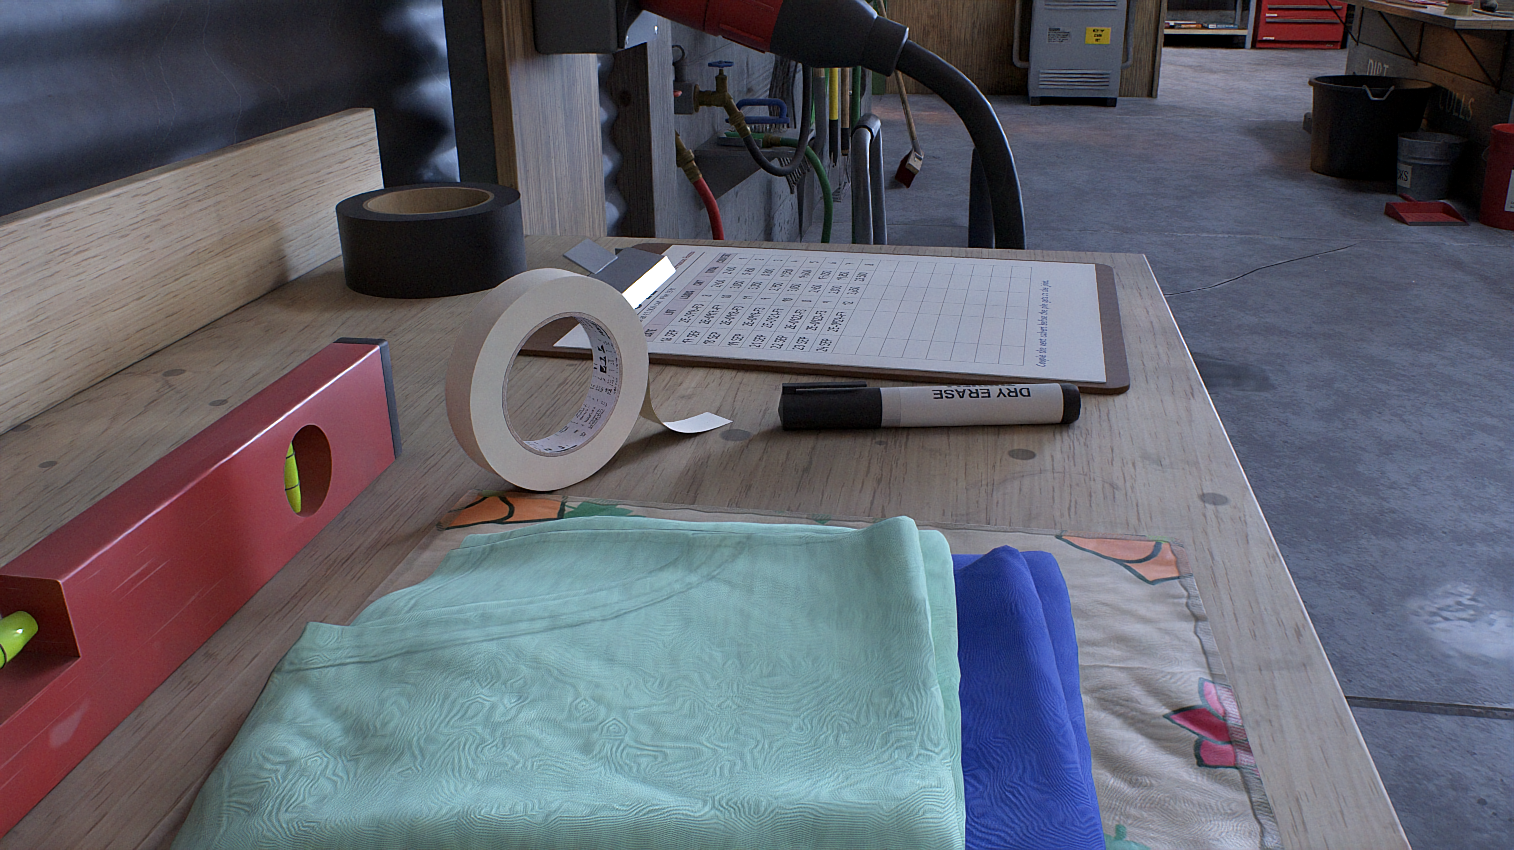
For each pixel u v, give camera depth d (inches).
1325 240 175.96
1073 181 216.47
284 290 29.60
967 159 237.54
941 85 40.87
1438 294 149.52
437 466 19.74
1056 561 15.48
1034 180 217.65
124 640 13.34
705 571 14.46
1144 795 12.01
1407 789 64.38
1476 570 85.98
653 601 13.75
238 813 10.80
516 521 17.80
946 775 10.51
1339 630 79.11
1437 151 195.62
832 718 11.59
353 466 18.50
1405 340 133.29
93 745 12.88
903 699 11.66
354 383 18.40
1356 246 172.17
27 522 18.04
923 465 19.50
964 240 177.35
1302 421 112.17
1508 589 83.42
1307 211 192.74
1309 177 218.23
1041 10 297.19
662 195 70.02
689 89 99.45
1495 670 74.42
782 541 14.93
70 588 12.44
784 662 12.54
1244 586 15.80
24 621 12.20
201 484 14.65
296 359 24.79
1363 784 12.12
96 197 23.25
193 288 26.40
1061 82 302.74
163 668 14.05
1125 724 13.08
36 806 12.08
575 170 46.14
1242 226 183.64
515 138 39.95
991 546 16.88
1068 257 31.33
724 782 10.56
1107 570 16.20
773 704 11.84
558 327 26.03
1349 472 101.69
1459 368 124.78
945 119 285.95
